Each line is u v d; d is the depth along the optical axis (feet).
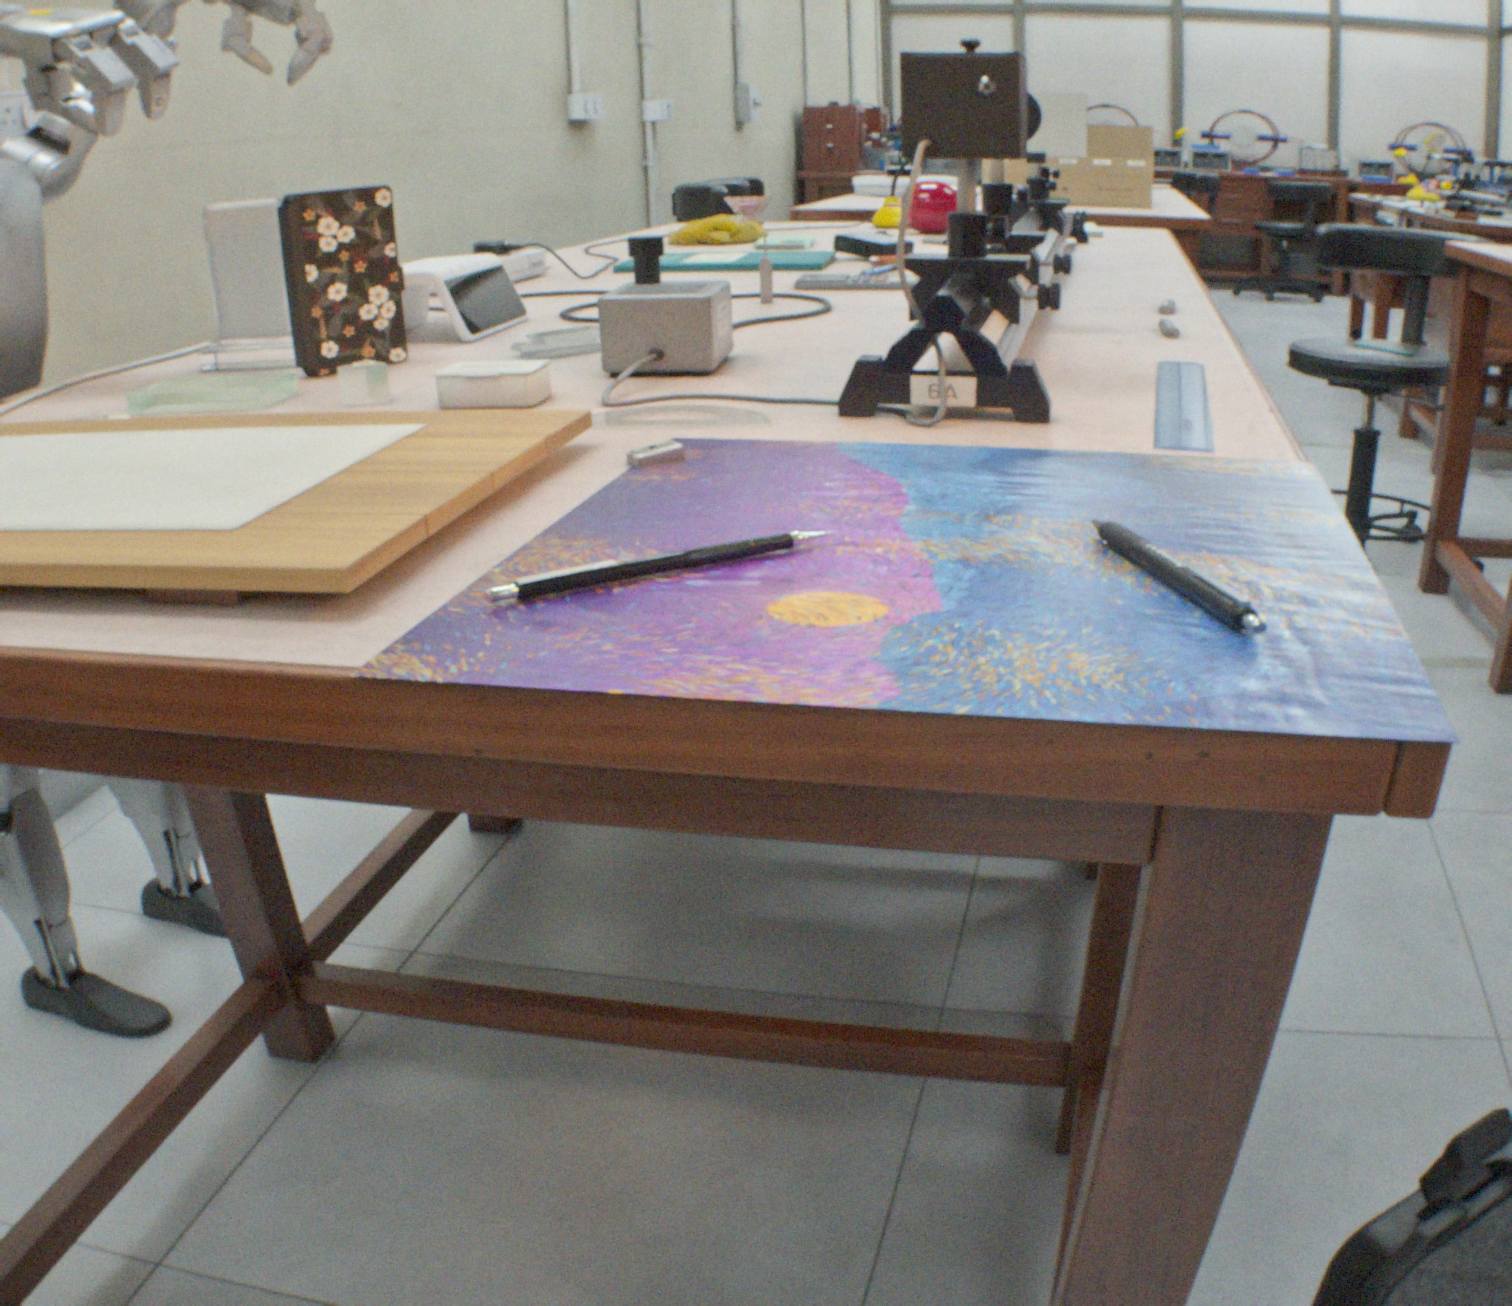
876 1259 3.919
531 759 1.546
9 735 1.833
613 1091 4.723
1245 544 1.910
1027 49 27.159
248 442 2.392
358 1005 4.683
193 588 1.728
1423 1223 2.189
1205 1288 3.706
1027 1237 3.973
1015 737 1.410
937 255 2.989
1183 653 1.530
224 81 7.165
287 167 7.974
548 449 2.341
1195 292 4.871
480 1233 4.041
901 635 1.600
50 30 2.856
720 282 3.348
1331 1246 3.821
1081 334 3.812
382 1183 4.255
